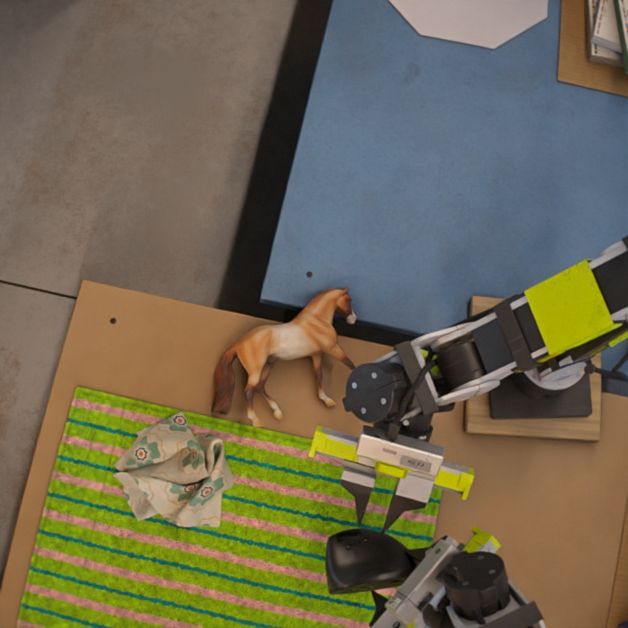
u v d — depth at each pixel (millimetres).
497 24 1412
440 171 1335
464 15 1414
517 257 1301
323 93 1364
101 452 1193
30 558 1151
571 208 1328
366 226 1304
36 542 1154
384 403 932
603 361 1262
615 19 1381
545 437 1213
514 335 906
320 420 1222
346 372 1242
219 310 1260
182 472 1153
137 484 1143
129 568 1151
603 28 1374
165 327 1249
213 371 1235
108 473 1185
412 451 939
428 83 1377
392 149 1341
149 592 1143
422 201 1319
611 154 1358
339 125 1349
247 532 1171
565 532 1190
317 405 1227
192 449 1167
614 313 840
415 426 992
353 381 958
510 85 1383
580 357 1015
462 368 940
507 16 1418
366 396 947
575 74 1393
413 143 1346
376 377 938
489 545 966
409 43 1397
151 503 1154
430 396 920
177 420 1202
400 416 929
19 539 1157
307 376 1238
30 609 1128
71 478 1181
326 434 1025
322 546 1170
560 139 1360
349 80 1372
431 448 948
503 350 919
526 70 1393
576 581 1171
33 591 1135
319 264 1285
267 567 1159
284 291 1271
